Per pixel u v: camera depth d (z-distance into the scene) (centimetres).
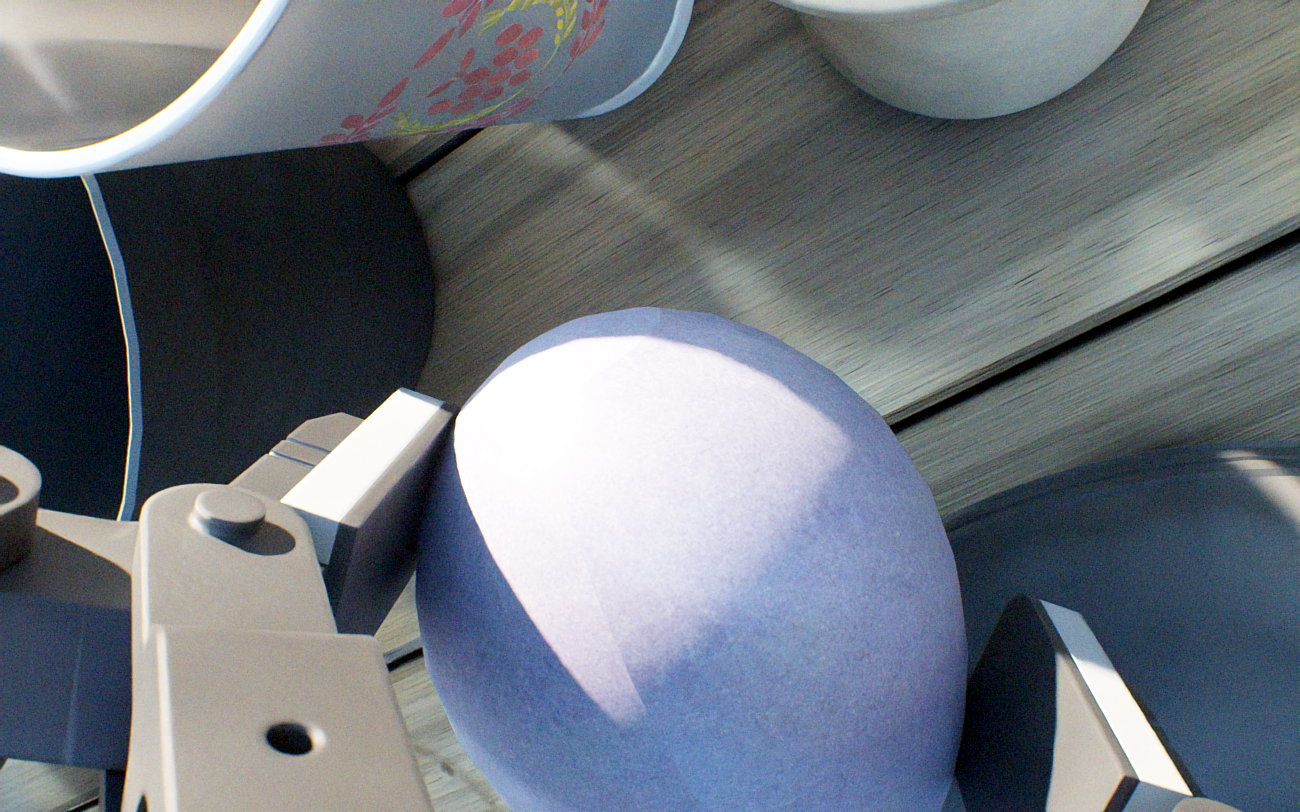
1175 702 15.3
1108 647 16.1
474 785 30.2
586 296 26.2
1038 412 23.1
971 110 20.5
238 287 19.0
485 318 27.3
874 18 11.6
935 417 24.4
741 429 10.0
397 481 9.6
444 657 10.7
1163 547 16.4
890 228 23.5
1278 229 20.9
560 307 26.5
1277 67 20.3
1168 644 15.6
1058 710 10.3
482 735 10.6
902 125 23.0
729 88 24.1
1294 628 15.1
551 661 9.7
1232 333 21.5
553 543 9.7
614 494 9.7
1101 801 9.0
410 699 30.4
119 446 27.6
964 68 17.9
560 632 9.6
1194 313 21.7
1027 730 10.8
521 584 9.8
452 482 10.7
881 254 23.6
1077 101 21.7
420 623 11.4
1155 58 21.0
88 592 7.3
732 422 10.0
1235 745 15.0
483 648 10.1
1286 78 20.2
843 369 24.4
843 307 24.2
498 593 10.0
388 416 10.9
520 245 26.5
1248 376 21.5
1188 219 21.4
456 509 10.5
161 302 16.5
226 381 18.8
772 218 24.3
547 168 25.9
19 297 26.5
